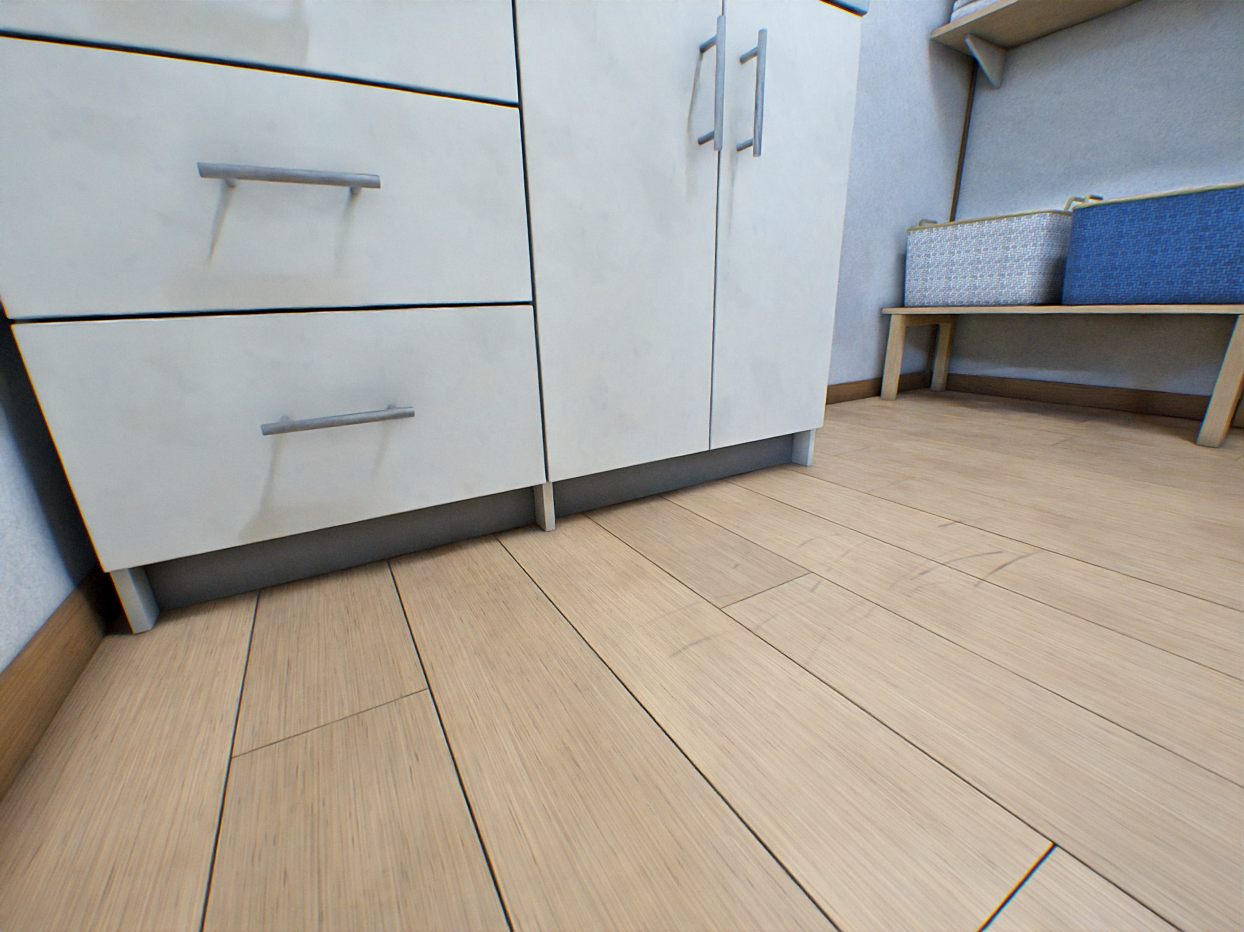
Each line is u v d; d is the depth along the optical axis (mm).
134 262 473
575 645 527
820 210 884
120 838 338
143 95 446
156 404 509
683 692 457
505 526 811
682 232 759
